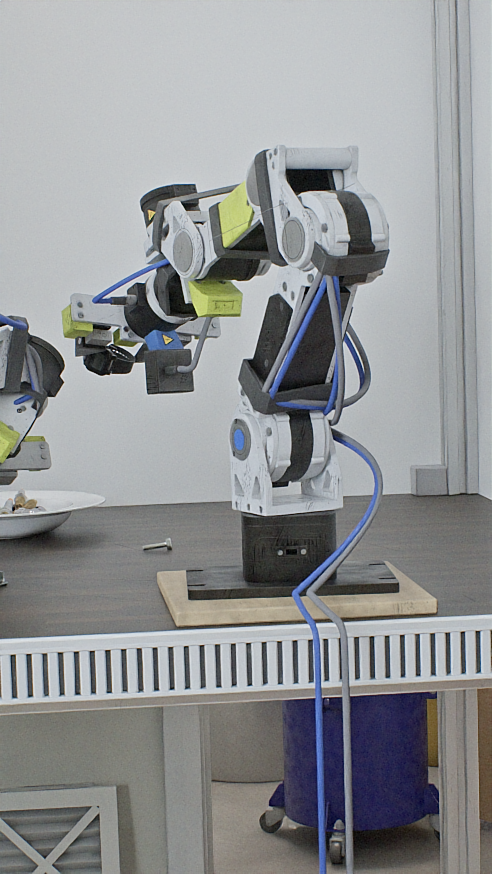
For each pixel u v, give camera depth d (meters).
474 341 2.390
